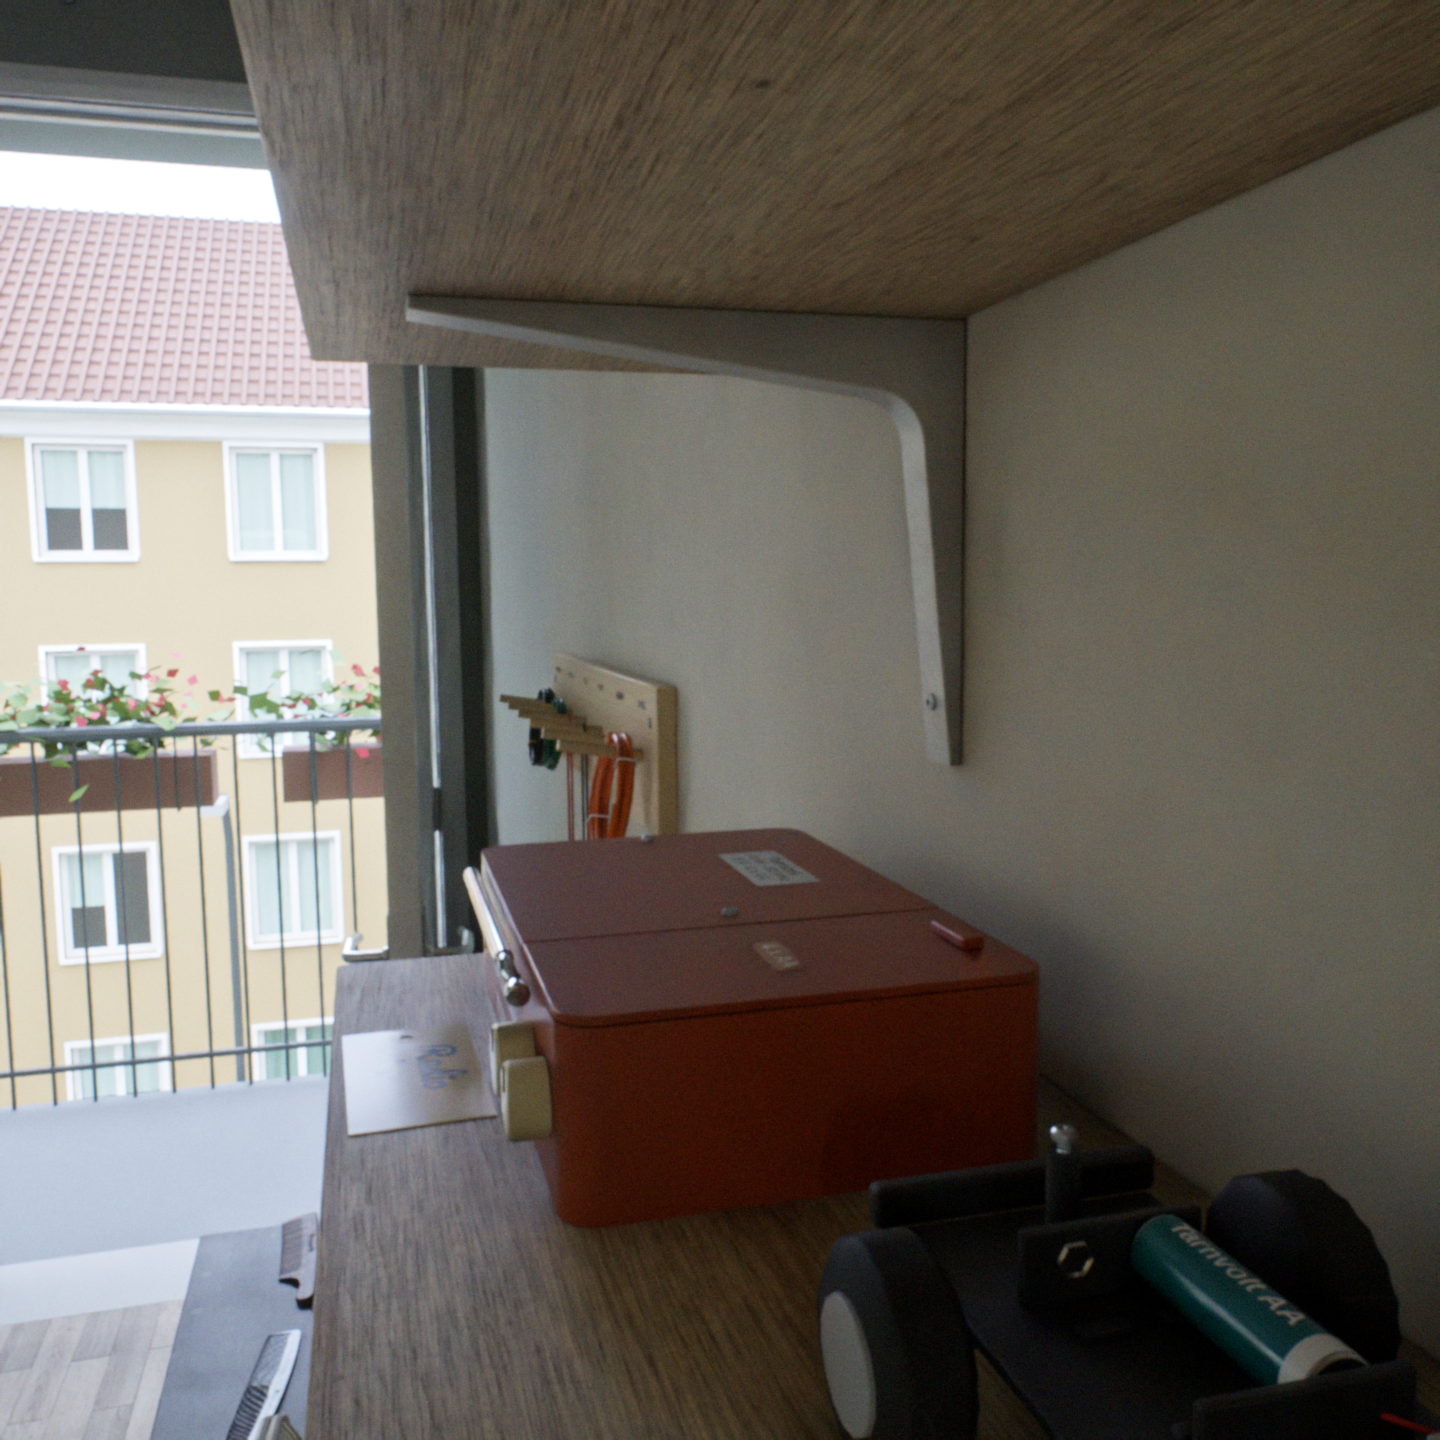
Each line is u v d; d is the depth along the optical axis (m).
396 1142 0.409
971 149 0.300
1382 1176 0.307
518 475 1.898
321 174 0.313
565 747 1.016
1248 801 0.348
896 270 0.416
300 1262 1.468
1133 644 0.397
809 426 0.673
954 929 0.415
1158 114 0.279
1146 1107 0.400
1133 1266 0.255
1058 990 0.449
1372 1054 0.308
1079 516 0.424
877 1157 0.373
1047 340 0.440
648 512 1.055
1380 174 0.296
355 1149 0.404
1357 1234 0.260
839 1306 0.249
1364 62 0.252
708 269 0.412
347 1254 0.341
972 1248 0.277
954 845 0.525
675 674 0.985
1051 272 0.421
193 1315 1.377
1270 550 0.336
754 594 0.779
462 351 0.551
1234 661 0.352
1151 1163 0.303
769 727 0.760
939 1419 0.229
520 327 0.452
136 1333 2.588
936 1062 0.375
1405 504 0.292
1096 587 0.416
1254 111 0.278
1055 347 0.435
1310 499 0.321
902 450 0.516
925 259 0.402
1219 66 0.253
